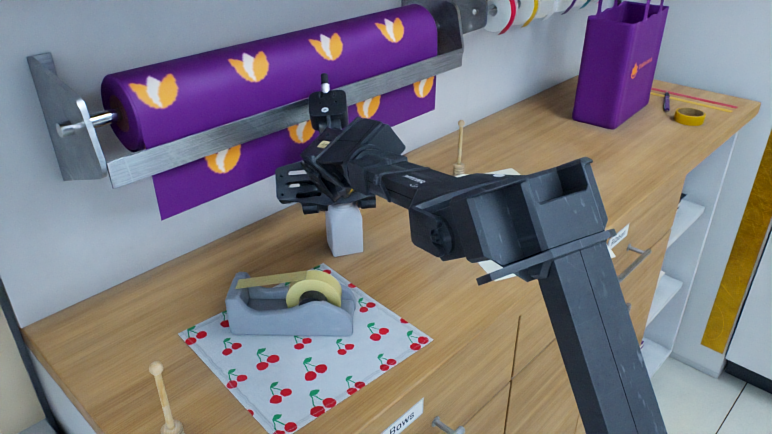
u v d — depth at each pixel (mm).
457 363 733
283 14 884
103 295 819
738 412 1785
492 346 819
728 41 1531
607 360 347
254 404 653
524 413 1008
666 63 1655
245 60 739
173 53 783
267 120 757
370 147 580
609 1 1697
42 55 670
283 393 666
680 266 1721
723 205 1688
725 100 1454
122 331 756
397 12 923
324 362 706
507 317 794
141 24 740
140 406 652
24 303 754
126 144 696
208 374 692
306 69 794
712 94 1491
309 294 726
